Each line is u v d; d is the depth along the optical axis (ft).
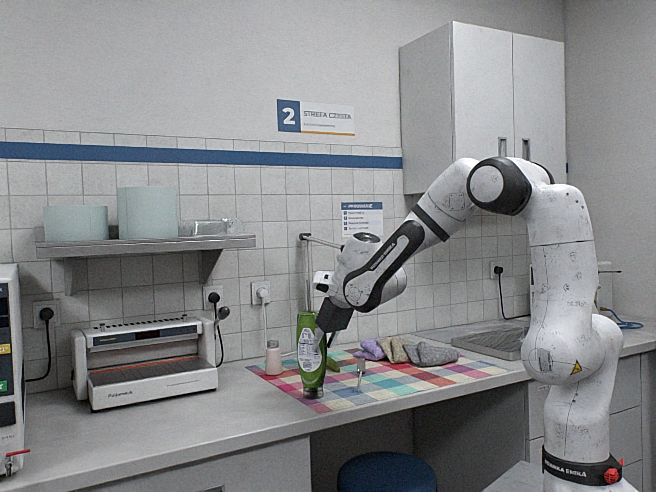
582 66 8.897
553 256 3.154
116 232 5.687
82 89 5.569
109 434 4.214
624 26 8.253
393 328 7.506
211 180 6.215
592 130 8.795
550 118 7.395
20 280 5.307
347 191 7.104
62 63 5.476
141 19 5.838
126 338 5.194
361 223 7.213
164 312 5.985
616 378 6.540
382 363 6.005
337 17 7.014
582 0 8.842
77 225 4.929
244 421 4.388
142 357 5.510
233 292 6.368
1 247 5.225
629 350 6.494
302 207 6.788
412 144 7.310
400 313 7.561
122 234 5.128
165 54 5.966
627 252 8.382
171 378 4.975
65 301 5.503
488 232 8.352
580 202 3.169
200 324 5.545
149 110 5.894
